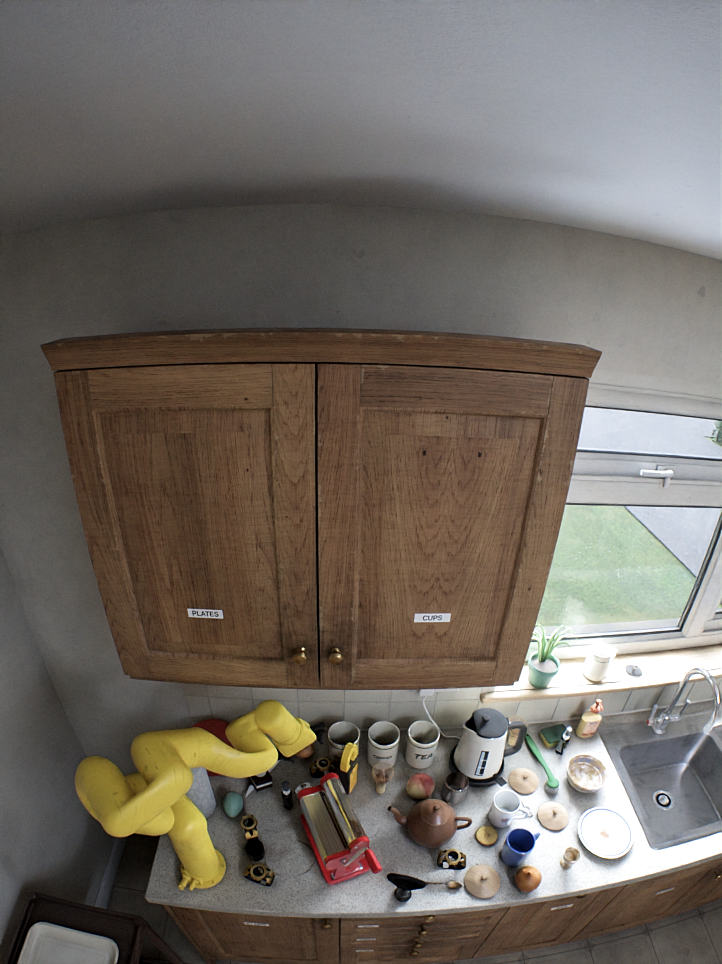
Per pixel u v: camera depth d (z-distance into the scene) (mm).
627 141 350
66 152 407
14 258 926
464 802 1337
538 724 1605
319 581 947
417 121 387
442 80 286
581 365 761
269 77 287
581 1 155
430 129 409
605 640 1665
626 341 1054
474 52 235
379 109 359
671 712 1604
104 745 1664
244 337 722
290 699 1523
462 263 982
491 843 1199
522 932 1293
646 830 1183
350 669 1051
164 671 1052
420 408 802
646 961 1384
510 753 1428
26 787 1270
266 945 1273
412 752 1432
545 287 1003
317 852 1174
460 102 328
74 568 1302
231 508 876
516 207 808
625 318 1030
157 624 992
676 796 1435
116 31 189
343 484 859
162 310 1009
